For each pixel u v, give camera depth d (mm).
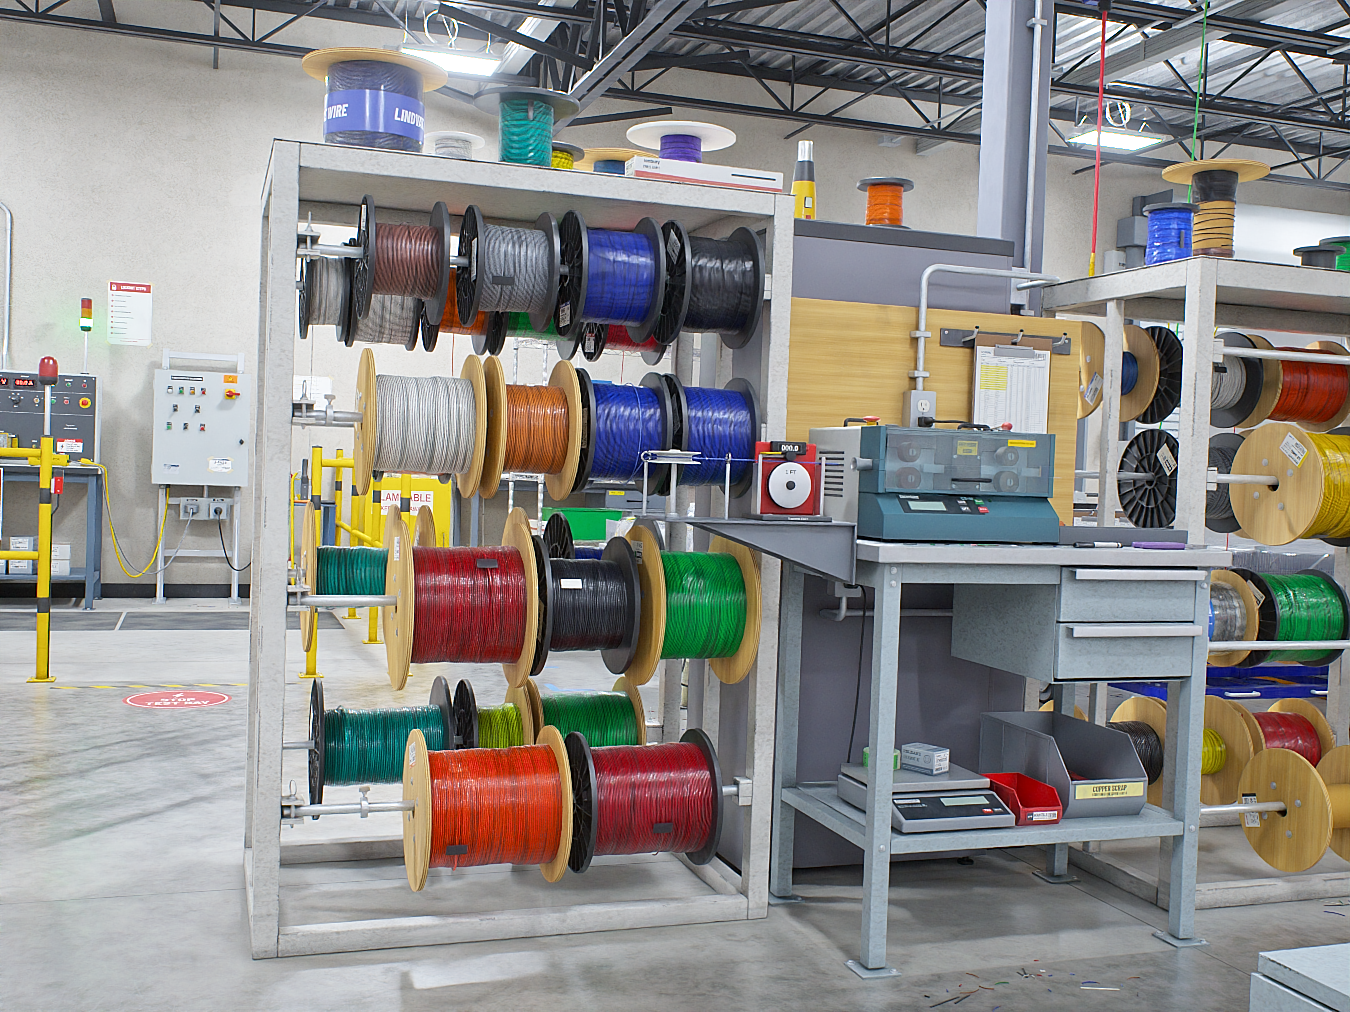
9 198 8959
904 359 3409
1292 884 3418
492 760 2892
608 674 6696
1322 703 6602
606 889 3320
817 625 3445
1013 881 3508
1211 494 3990
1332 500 3279
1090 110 11583
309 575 3311
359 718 3442
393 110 2993
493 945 2910
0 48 8907
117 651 6862
